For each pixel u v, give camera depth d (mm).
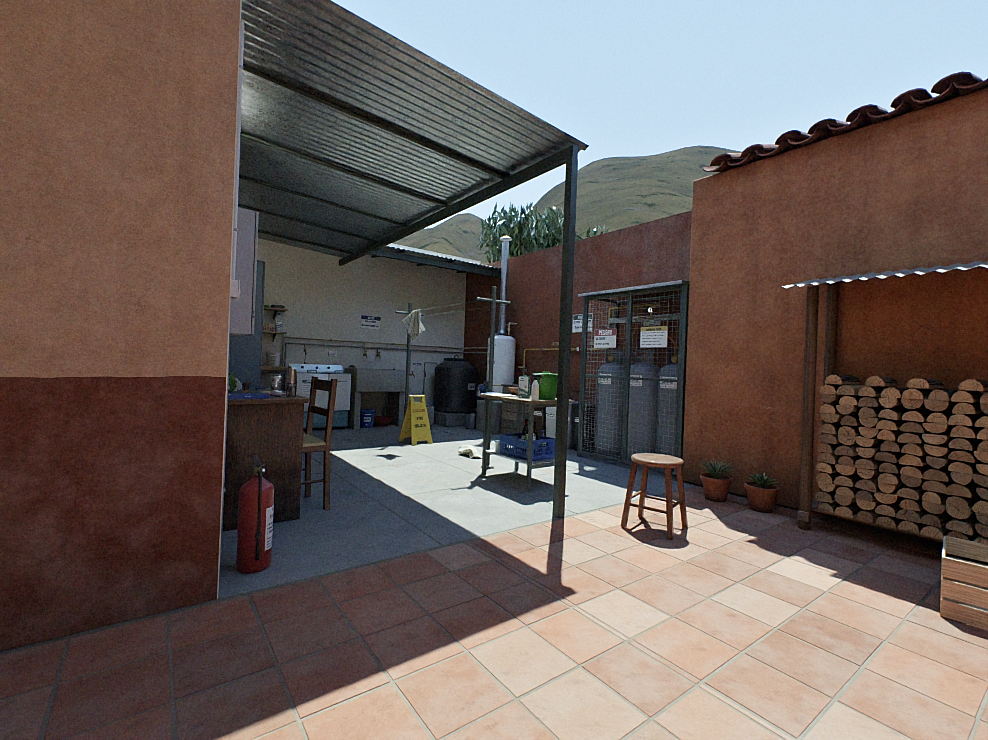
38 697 1345
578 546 2618
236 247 2187
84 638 1625
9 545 1548
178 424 1818
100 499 1683
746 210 3862
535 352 6830
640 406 4799
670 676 1537
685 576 2291
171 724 1263
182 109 1807
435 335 8060
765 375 3700
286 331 6600
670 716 1359
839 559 2584
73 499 1640
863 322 3204
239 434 2679
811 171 3489
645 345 4614
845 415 3033
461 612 1878
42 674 1440
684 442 4240
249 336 3722
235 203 1977
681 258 4980
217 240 1885
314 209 4984
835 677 1568
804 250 3508
